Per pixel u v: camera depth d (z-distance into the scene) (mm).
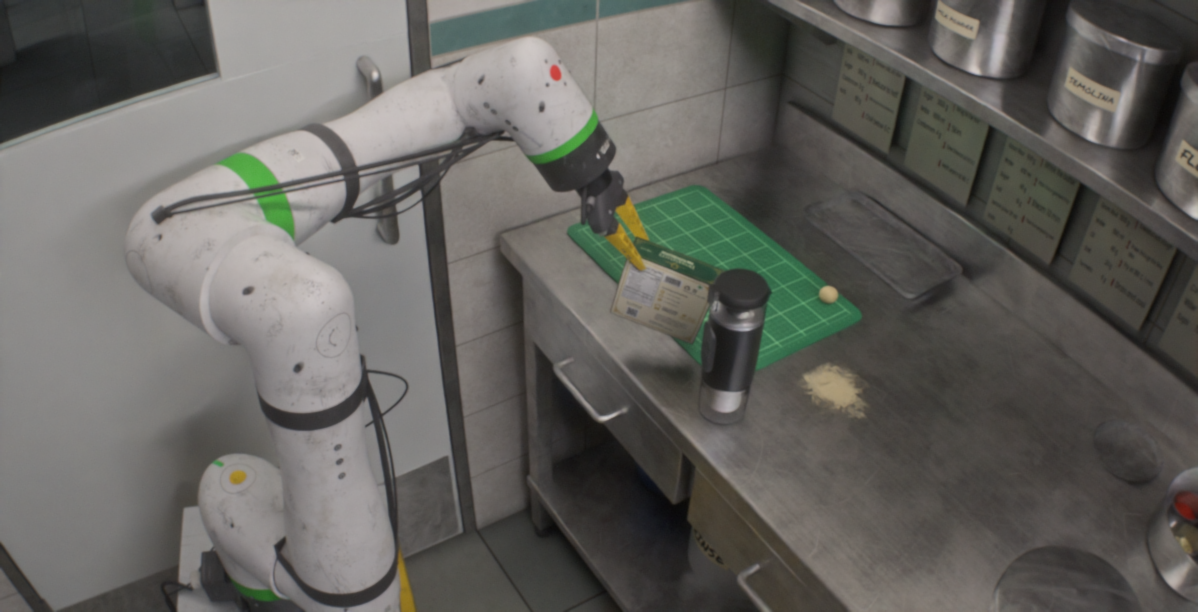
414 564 2031
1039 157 1321
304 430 813
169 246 793
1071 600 997
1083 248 1301
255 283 758
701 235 1592
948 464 1204
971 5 1108
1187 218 920
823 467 1198
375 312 1583
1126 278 1244
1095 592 1004
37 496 1356
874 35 1245
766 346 1377
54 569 1458
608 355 1363
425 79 1101
